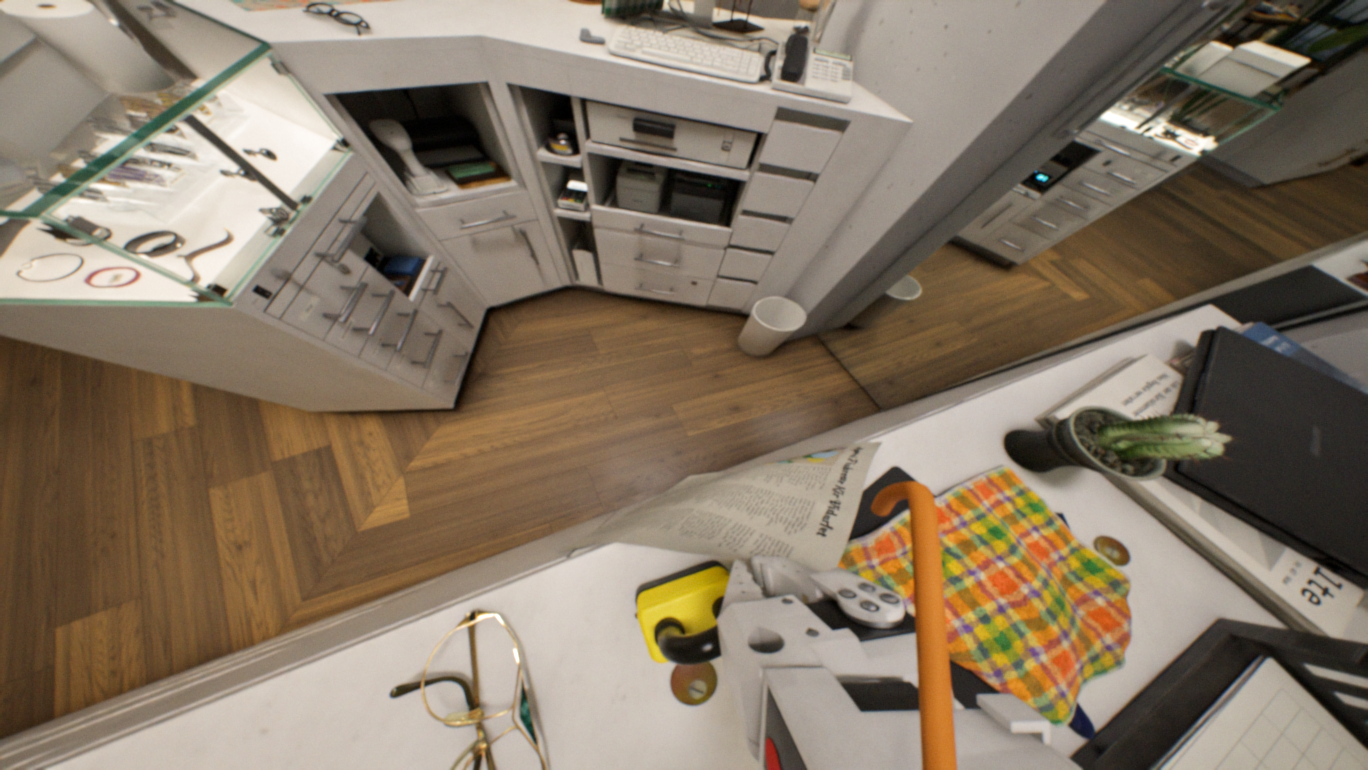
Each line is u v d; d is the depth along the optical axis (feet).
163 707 0.815
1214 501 1.015
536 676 0.701
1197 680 0.845
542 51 2.245
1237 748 0.771
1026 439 1.074
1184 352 1.471
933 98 2.252
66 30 1.295
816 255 3.733
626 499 3.769
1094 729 0.757
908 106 2.391
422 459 3.699
